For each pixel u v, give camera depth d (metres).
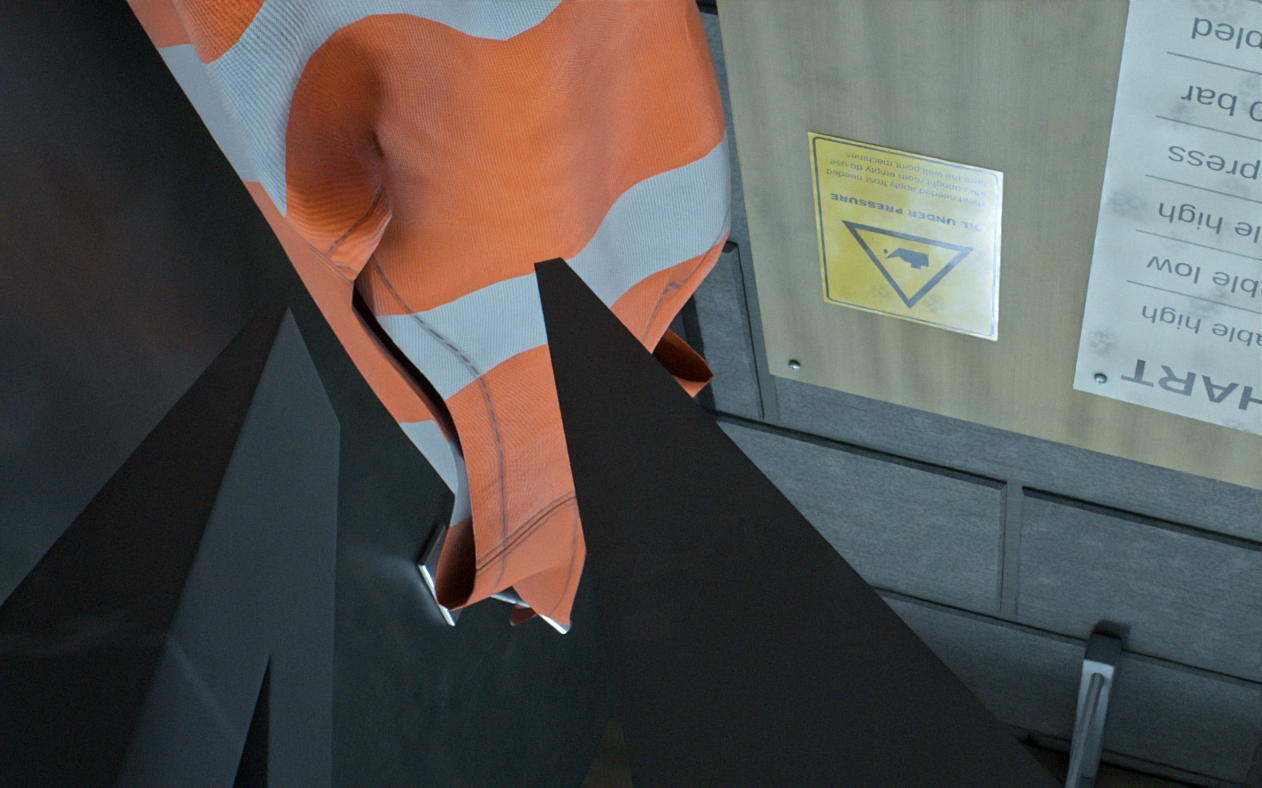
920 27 0.849
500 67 0.425
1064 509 1.196
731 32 0.888
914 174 0.938
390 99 0.455
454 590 0.656
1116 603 1.283
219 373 0.084
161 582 0.072
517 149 0.453
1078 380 1.048
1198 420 1.048
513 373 0.572
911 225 0.974
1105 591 1.273
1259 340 0.970
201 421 0.081
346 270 0.468
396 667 0.795
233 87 0.402
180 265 0.561
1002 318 1.020
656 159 0.528
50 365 0.505
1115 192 0.905
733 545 0.072
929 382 1.095
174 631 0.070
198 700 0.072
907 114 0.902
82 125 0.495
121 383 0.543
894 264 1.007
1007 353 1.047
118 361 0.538
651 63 0.490
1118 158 0.884
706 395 1.207
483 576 0.632
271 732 0.080
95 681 0.067
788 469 1.258
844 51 0.877
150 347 0.554
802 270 1.037
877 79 0.887
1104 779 1.502
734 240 1.063
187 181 0.554
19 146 0.470
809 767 0.062
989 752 0.062
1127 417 1.066
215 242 0.578
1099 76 0.842
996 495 1.206
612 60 0.471
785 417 1.203
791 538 0.072
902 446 1.190
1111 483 1.154
